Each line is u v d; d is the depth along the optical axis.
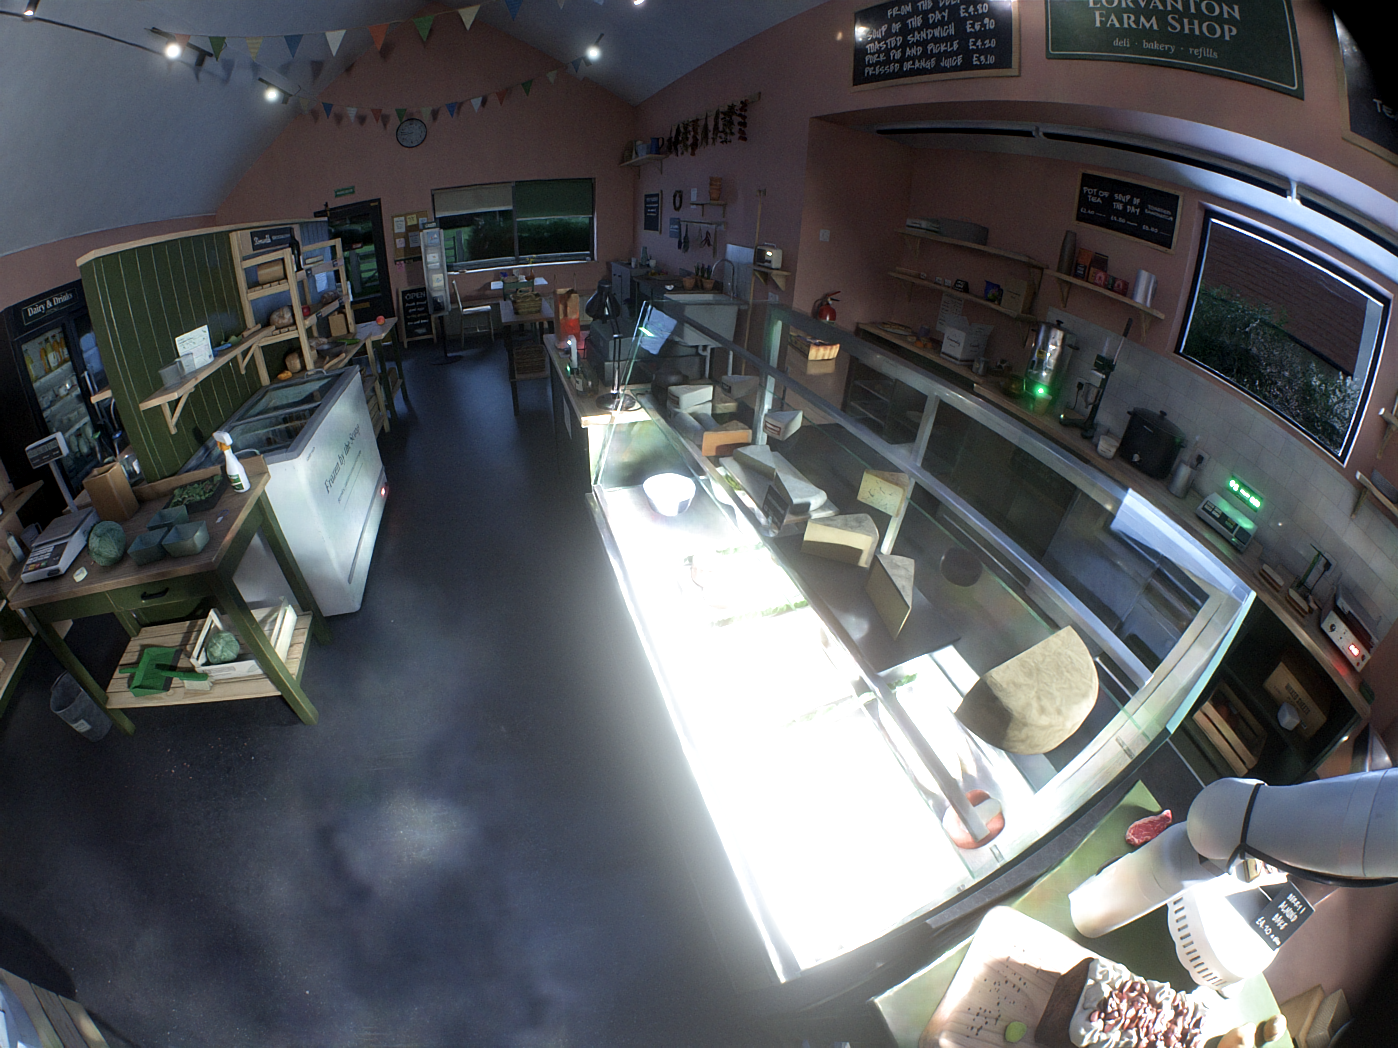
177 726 1.434
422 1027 0.812
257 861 1.100
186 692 1.361
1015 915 0.397
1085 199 1.658
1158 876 0.280
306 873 1.117
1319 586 0.792
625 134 5.571
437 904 1.129
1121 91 0.746
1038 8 0.823
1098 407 1.843
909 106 1.754
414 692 1.767
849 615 0.734
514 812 1.409
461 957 1.007
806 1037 0.614
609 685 1.850
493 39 4.266
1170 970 0.250
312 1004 0.778
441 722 1.668
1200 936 0.217
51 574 0.901
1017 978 0.328
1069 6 0.691
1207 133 0.550
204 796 1.229
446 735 1.625
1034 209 2.017
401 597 2.198
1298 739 0.687
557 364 2.184
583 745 1.632
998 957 0.358
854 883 0.683
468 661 1.914
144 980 0.584
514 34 4.237
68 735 1.189
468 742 1.610
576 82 4.948
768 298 3.523
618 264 5.924
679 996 0.958
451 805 1.406
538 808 1.428
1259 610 0.938
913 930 1.045
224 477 1.373
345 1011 0.793
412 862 1.226
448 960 0.993
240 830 1.170
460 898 1.155
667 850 1.327
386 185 5.051
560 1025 0.877
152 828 1.047
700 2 2.439
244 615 1.245
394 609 2.130
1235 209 0.846
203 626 1.647
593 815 1.419
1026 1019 0.279
